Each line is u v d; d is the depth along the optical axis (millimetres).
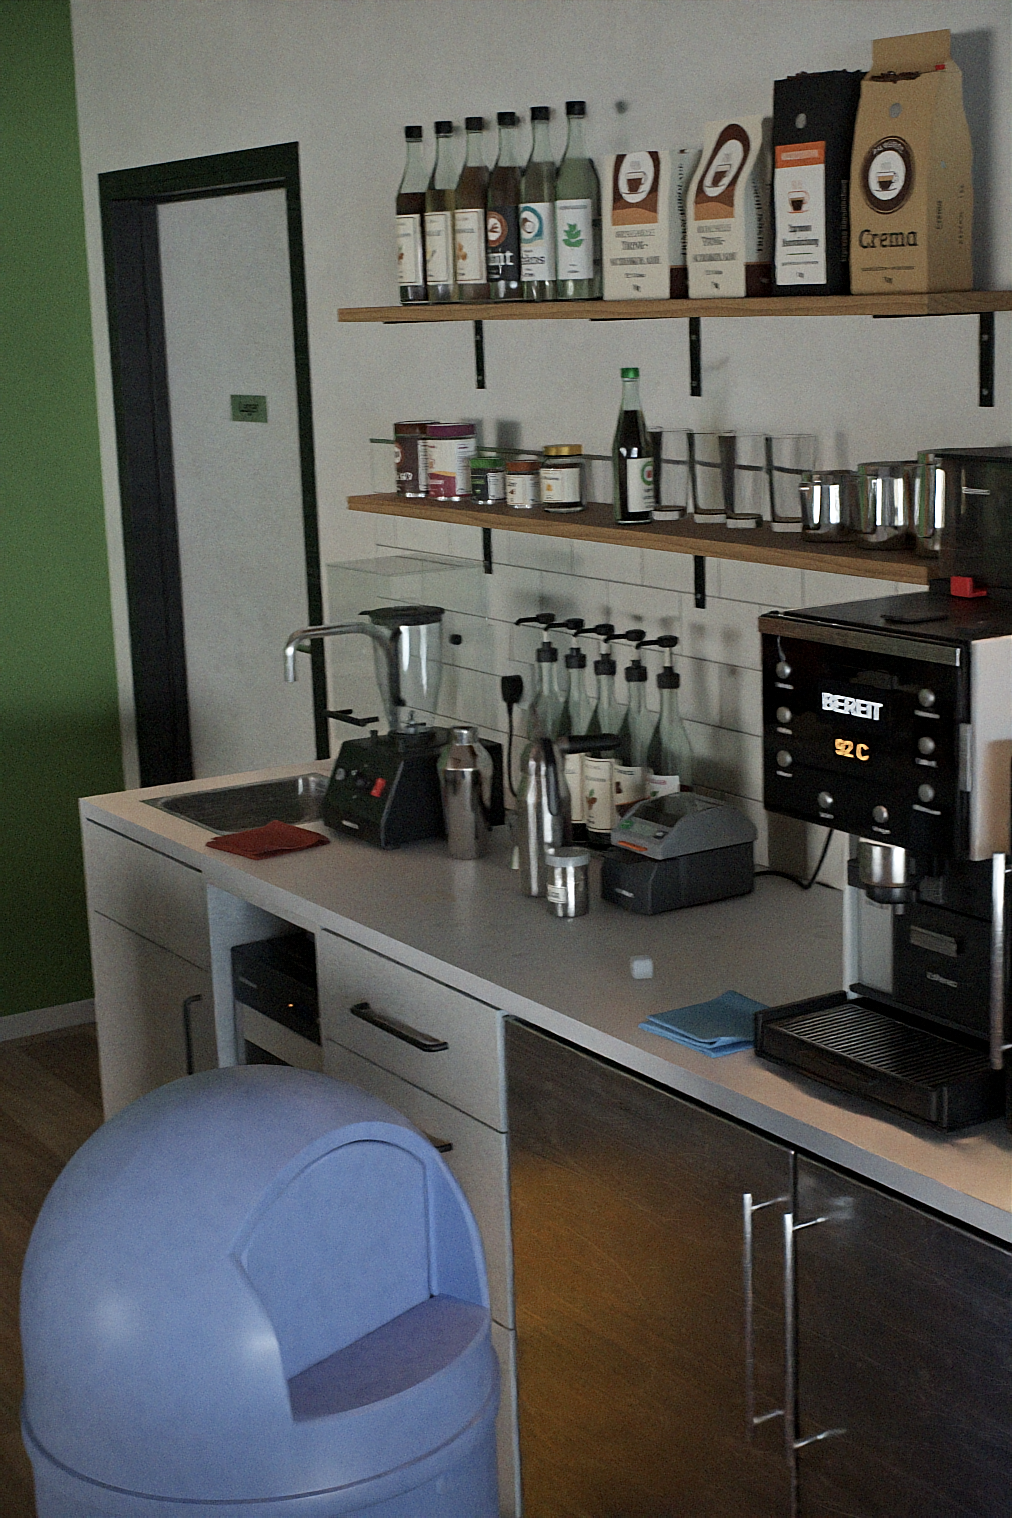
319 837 3724
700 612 3546
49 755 5568
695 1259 2659
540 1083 2904
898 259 2877
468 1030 3034
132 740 5607
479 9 3831
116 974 4120
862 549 2969
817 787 2469
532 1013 2886
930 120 2816
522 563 3965
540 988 2932
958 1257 2258
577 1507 2978
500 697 4092
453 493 3856
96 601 5571
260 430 5008
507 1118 2998
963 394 2986
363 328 4327
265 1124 2073
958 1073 2411
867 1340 2402
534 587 3944
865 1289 2393
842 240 2984
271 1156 2044
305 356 4534
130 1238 2013
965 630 2315
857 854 2495
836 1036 2540
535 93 3726
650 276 3321
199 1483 1990
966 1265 2250
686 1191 2655
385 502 3900
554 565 3880
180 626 5503
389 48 4099
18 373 5372
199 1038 3831
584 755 3600
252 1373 1970
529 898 3365
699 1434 2705
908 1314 2338
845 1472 2468
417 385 4185
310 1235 2073
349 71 4233
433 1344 2126
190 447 5334
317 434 4547
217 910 3729
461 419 4070
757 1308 2566
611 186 3368
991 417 2948
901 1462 2382
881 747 2368
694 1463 2723
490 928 3215
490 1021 2980
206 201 5076
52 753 5571
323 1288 2095
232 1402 1972
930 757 2308
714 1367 2657
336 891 3443
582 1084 2817
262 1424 1978
